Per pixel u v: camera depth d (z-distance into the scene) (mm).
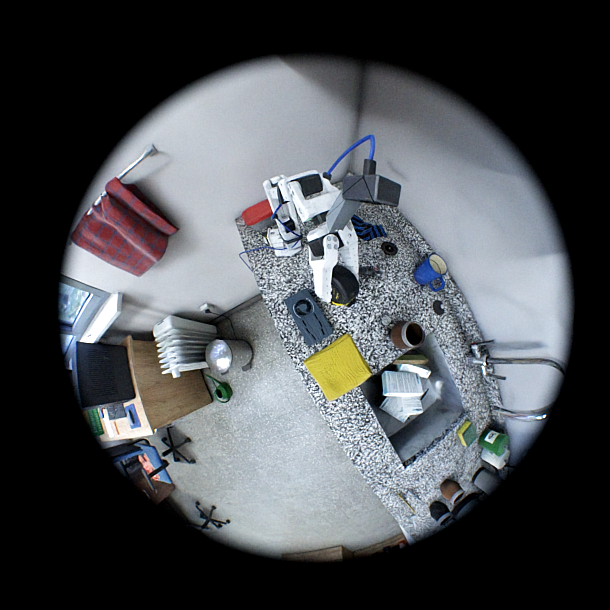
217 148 257
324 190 164
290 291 444
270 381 1188
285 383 1185
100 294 313
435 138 183
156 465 488
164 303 682
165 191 268
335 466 950
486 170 136
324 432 1059
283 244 466
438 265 394
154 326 698
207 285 813
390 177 401
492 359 270
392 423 496
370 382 551
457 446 282
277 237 417
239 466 924
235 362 955
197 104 113
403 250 484
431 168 256
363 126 318
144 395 510
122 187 137
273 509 750
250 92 144
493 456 190
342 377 373
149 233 295
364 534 566
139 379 530
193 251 551
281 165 419
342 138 381
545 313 122
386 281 450
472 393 336
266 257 478
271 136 299
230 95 131
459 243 315
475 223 239
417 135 214
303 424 1083
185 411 751
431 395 518
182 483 738
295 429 1068
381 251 481
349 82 166
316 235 170
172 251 473
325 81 159
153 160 167
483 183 162
